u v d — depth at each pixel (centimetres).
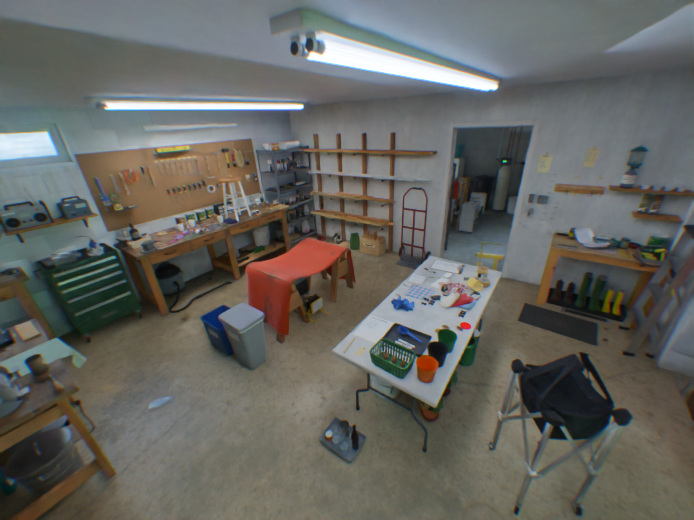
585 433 147.1
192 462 210.6
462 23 94.3
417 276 290.0
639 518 170.5
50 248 326.0
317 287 424.1
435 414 225.8
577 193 337.3
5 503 192.9
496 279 279.7
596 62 192.5
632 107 286.8
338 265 372.8
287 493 190.2
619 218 323.6
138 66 132.9
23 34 83.8
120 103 247.9
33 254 316.1
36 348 203.6
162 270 400.9
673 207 295.8
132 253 340.5
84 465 210.2
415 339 206.6
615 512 173.5
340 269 378.5
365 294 401.2
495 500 181.5
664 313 285.1
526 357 285.3
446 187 423.4
